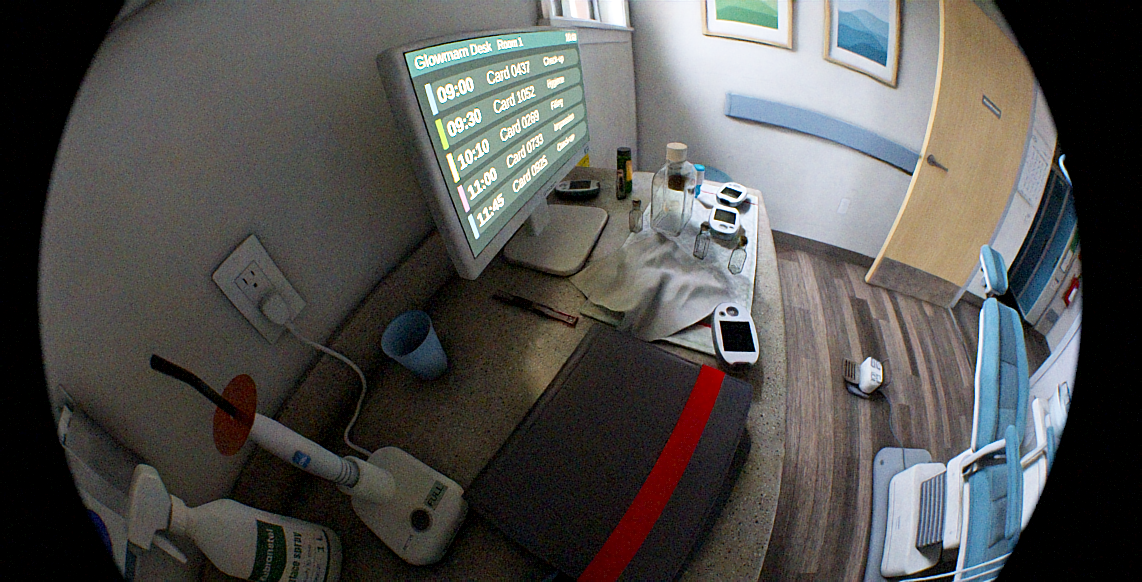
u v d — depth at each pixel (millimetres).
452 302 474
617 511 211
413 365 333
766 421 269
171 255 118
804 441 907
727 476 238
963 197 566
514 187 390
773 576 566
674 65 1311
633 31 1249
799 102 1104
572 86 470
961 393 594
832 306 1334
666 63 1321
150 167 70
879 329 1135
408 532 209
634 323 376
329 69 229
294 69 188
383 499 226
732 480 234
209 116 118
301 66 194
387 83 194
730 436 238
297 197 254
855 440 812
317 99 233
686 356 349
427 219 464
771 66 1052
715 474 216
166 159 87
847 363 1023
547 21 549
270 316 225
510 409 334
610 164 1325
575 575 175
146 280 89
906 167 877
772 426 263
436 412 340
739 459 247
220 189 160
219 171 153
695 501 203
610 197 637
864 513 568
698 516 194
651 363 310
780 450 242
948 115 410
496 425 322
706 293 403
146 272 89
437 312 462
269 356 247
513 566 208
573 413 284
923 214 854
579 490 229
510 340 406
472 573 202
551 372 363
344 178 308
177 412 117
